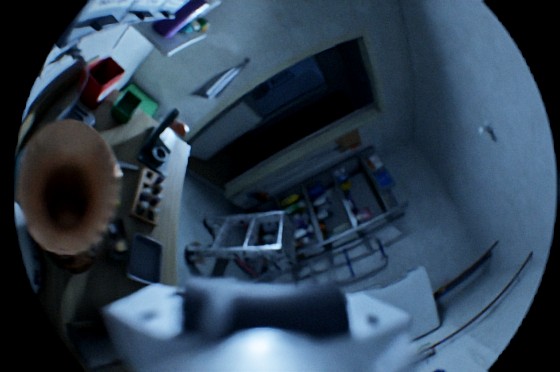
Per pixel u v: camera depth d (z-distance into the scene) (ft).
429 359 1.150
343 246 6.372
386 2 1.941
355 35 2.882
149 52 2.158
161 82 2.881
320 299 0.182
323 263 6.448
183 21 0.959
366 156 6.768
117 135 0.964
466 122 2.565
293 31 2.759
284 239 4.060
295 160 6.125
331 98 10.722
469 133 2.621
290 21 2.544
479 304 1.472
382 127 5.596
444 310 2.752
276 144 11.522
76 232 0.216
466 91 2.001
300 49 3.154
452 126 3.285
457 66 1.805
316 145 5.804
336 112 10.301
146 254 0.906
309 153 5.990
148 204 1.049
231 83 3.527
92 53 0.433
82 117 0.556
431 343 1.630
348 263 5.700
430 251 4.530
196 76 3.114
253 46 2.912
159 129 1.095
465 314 1.661
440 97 3.178
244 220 4.963
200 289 0.169
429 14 1.361
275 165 6.319
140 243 0.896
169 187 1.392
